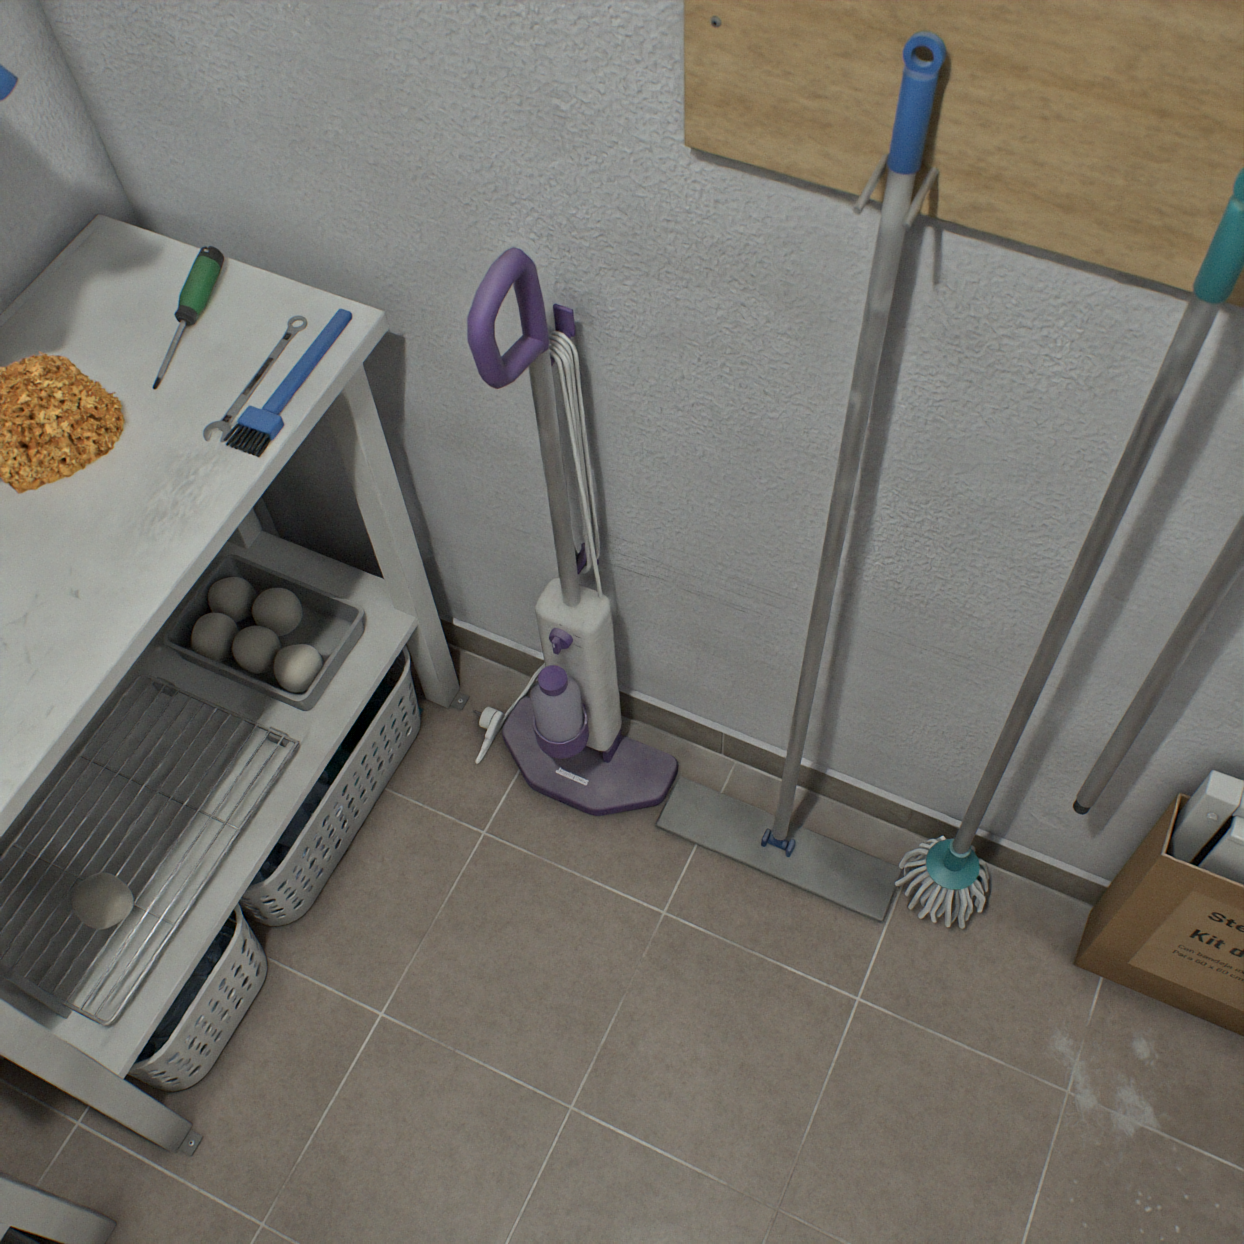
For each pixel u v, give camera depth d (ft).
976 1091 6.436
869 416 4.711
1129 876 6.074
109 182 5.527
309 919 6.975
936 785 6.668
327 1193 6.271
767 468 5.208
